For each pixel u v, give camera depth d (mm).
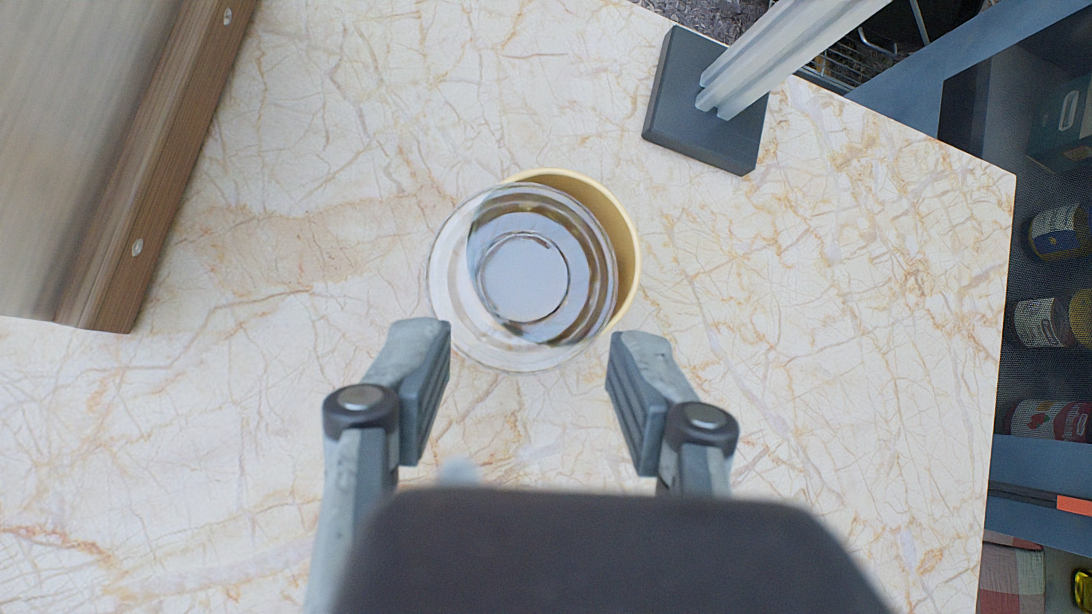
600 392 253
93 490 198
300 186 229
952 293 317
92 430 200
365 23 245
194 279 215
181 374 210
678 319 268
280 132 230
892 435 294
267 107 229
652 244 269
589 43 273
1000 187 337
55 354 200
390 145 241
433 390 108
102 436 201
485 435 237
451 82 252
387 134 241
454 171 247
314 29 238
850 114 312
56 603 191
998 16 650
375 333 230
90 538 196
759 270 284
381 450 78
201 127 211
